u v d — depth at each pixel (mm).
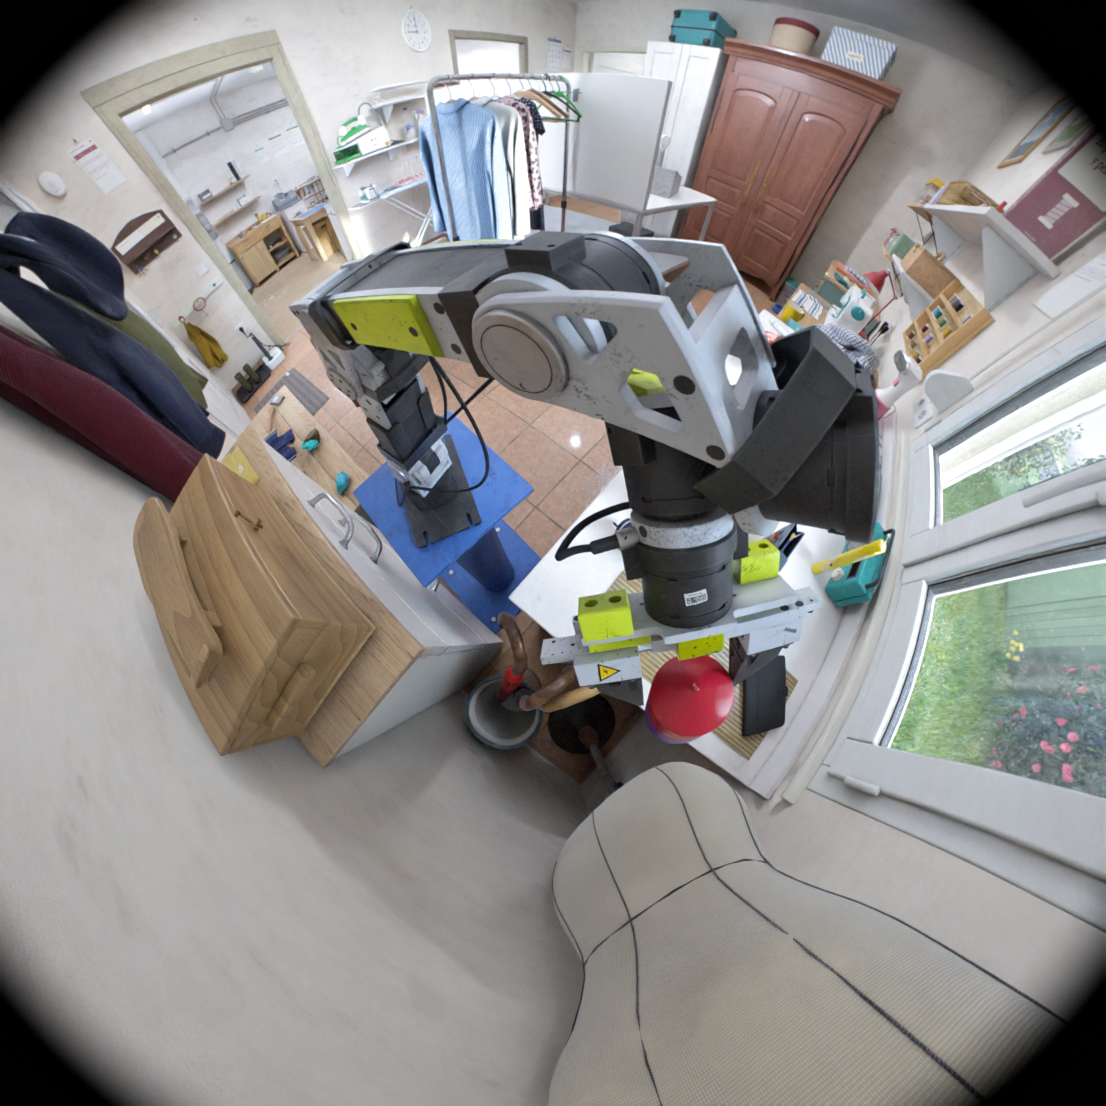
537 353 97
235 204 1262
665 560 162
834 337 774
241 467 446
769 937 78
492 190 742
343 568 411
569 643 226
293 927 107
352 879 216
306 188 1785
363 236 1656
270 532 318
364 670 380
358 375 223
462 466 625
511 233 988
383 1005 82
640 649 208
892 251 578
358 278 180
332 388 1736
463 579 1438
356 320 136
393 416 312
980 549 214
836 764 321
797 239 1337
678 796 345
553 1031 108
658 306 62
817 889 116
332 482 1053
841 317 831
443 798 533
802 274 1858
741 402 99
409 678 457
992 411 219
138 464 274
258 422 1143
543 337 89
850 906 73
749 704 495
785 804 367
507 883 388
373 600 402
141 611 215
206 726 192
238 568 234
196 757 177
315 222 1863
